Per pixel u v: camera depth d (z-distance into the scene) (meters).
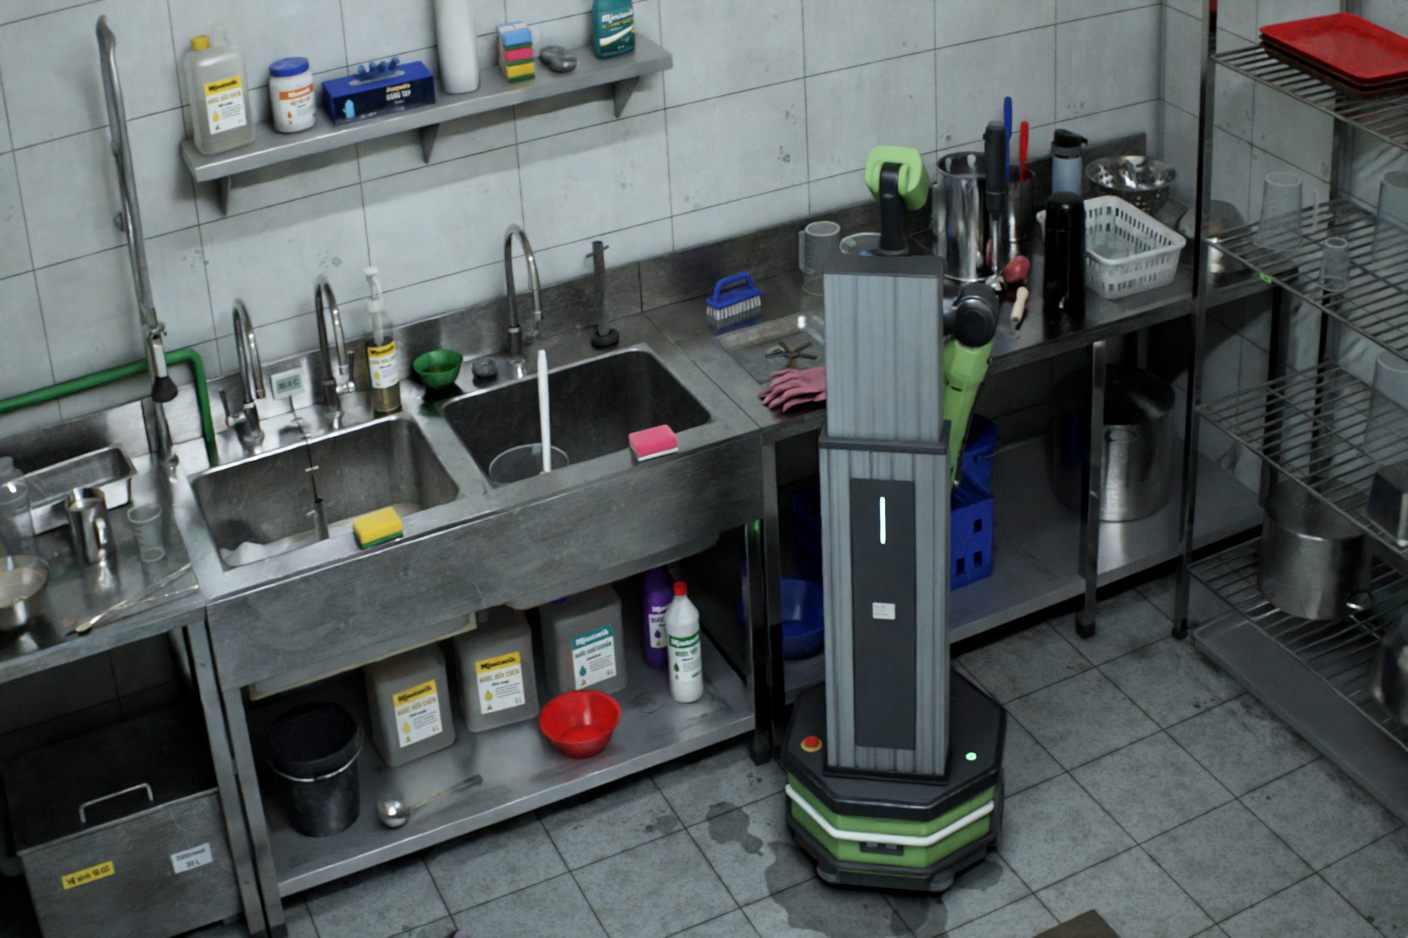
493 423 4.501
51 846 3.896
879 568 3.861
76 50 3.920
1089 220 4.951
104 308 4.154
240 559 4.230
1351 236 4.643
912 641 3.914
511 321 4.527
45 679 4.400
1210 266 4.764
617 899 4.200
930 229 4.961
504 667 4.477
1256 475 5.241
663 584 4.619
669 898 4.192
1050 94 5.108
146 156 4.076
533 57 4.405
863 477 3.786
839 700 4.017
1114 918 4.025
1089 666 4.822
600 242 4.555
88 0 3.893
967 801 4.068
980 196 4.708
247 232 4.247
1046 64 5.067
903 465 3.755
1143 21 5.162
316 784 4.143
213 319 4.283
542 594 4.209
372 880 4.299
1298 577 4.528
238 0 4.046
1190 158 5.210
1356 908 3.972
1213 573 5.144
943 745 4.006
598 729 4.505
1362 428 4.763
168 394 3.969
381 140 4.315
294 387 4.402
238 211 4.219
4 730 4.395
